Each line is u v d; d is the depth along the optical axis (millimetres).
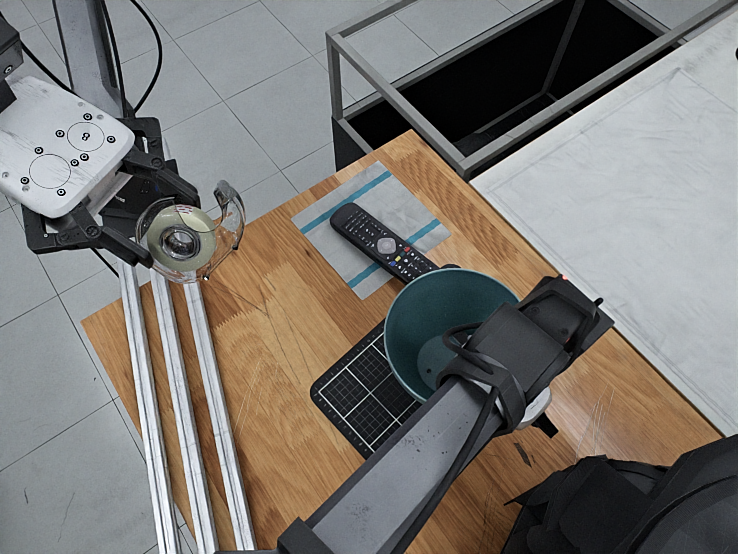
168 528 639
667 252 828
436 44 2120
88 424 1462
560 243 836
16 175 413
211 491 677
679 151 916
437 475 299
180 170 1846
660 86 983
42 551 1326
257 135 1915
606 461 510
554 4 1499
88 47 684
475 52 1472
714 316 781
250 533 637
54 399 1493
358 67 1046
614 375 742
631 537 415
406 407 720
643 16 1451
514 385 329
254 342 765
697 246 832
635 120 947
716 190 880
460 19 2184
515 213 861
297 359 754
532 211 862
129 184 766
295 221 855
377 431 706
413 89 1422
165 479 665
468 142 1418
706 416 717
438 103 1551
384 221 854
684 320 778
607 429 710
